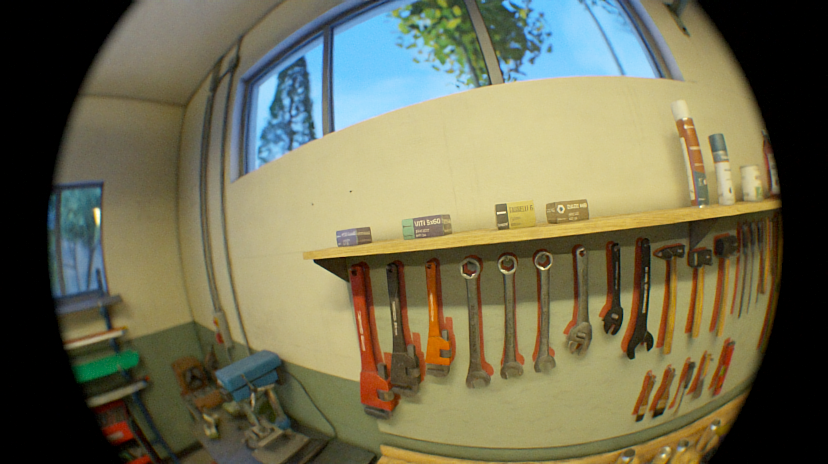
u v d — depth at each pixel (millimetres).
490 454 748
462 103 694
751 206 188
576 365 591
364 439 988
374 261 812
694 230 396
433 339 696
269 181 1043
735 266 318
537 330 635
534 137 628
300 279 1004
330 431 1080
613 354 543
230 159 1196
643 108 472
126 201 1141
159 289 1447
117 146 958
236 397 761
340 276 819
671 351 450
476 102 678
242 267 1198
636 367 507
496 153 675
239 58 1177
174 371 1285
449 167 730
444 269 727
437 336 697
